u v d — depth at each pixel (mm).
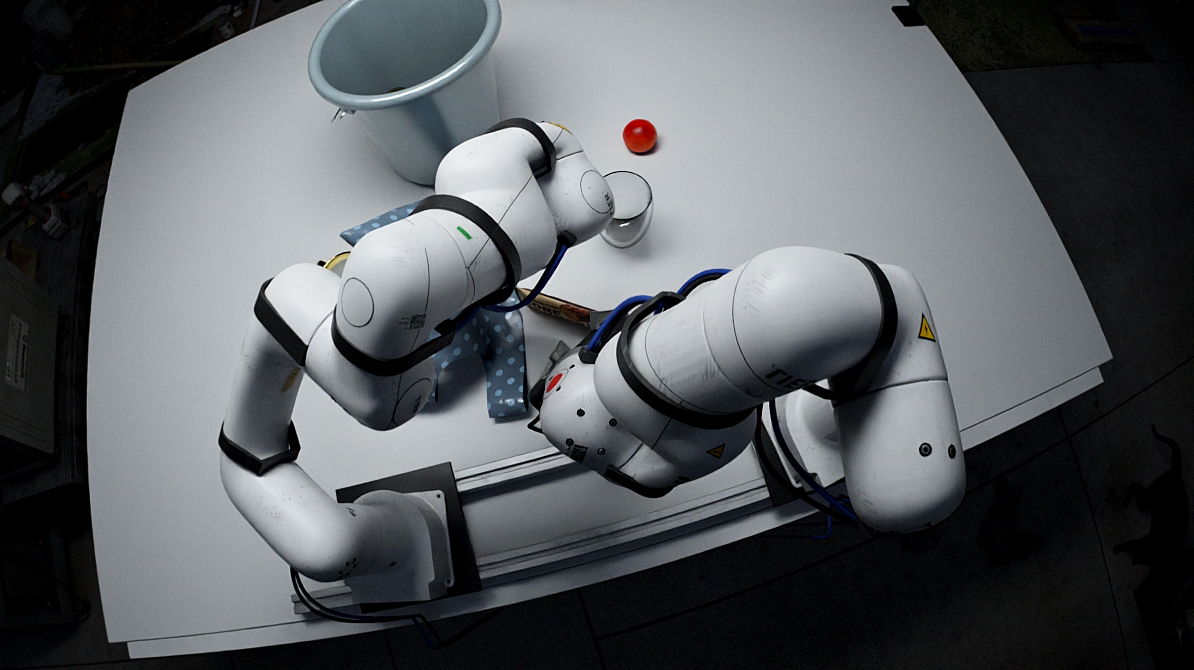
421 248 362
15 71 2444
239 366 441
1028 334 829
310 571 461
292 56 1057
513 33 1038
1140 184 1972
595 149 943
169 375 844
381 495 673
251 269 898
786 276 286
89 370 852
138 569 742
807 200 907
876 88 984
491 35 691
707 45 1016
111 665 1462
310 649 1517
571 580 747
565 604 1564
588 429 452
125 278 908
